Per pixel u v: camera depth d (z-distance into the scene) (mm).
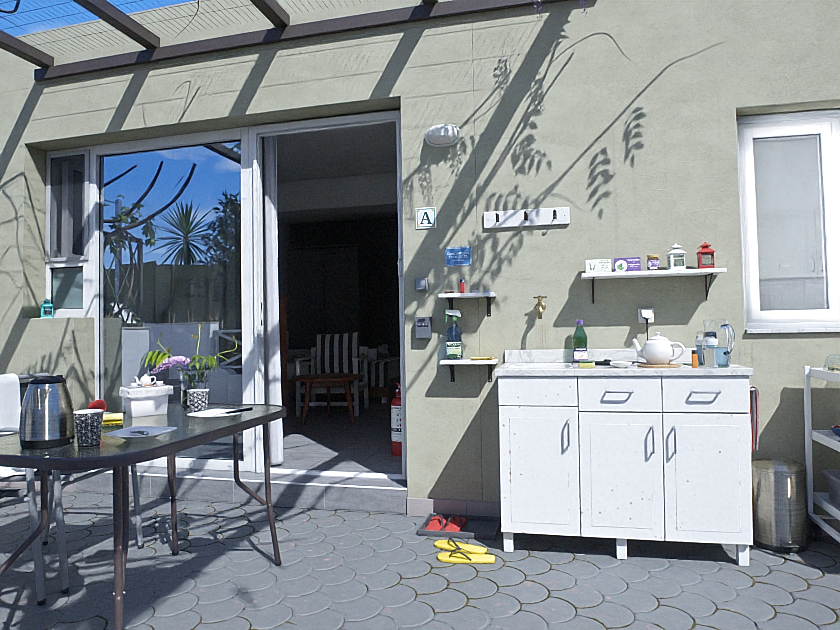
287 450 4453
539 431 2703
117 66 3866
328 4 3538
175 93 3781
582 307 3138
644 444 2592
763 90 2948
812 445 2854
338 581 2467
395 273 8748
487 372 3251
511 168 3248
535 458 2704
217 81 3708
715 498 2515
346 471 3770
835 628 1960
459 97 3328
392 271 8760
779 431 2892
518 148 3241
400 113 3577
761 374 2919
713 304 2982
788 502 2640
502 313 3239
